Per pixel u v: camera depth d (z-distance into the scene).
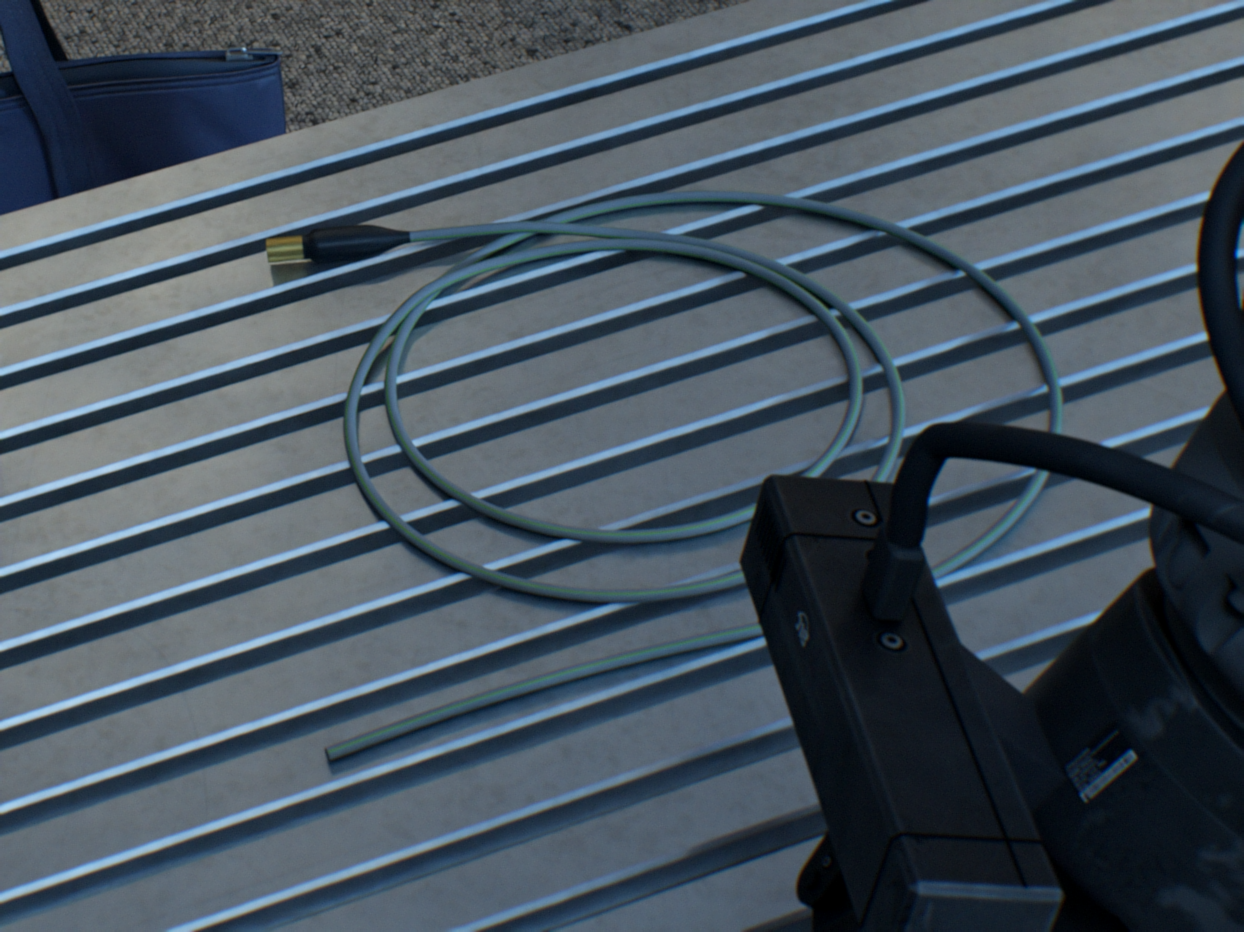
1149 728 0.623
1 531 0.963
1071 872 0.632
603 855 0.834
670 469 0.956
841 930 0.711
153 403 1.015
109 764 0.879
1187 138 1.068
